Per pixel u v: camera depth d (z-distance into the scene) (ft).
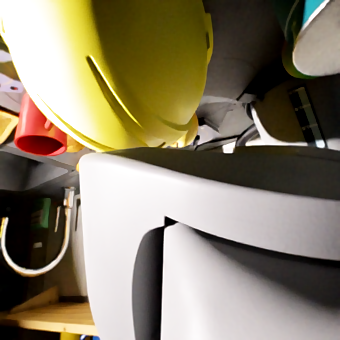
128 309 0.229
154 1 0.567
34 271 2.233
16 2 0.561
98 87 0.580
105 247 0.245
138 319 0.232
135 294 0.225
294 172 0.169
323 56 0.679
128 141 0.745
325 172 0.172
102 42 0.535
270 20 1.017
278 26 1.048
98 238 0.258
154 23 0.568
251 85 1.380
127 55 0.557
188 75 0.677
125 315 0.235
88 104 0.611
